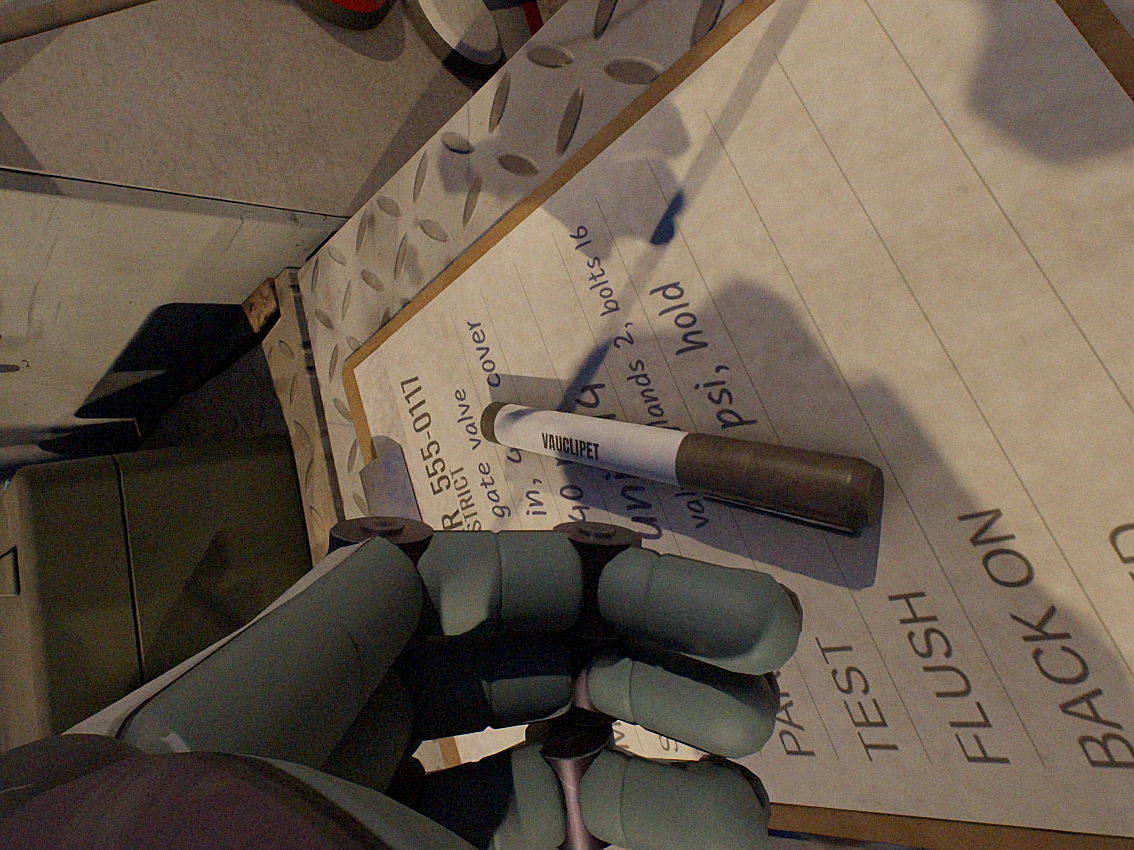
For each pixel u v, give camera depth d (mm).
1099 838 127
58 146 285
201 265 376
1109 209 121
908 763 150
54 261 329
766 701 80
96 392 568
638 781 84
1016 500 133
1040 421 130
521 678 90
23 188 270
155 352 504
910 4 143
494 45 541
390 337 309
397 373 306
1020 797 135
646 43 201
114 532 326
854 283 154
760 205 171
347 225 345
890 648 152
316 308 377
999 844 140
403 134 448
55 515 312
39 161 278
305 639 53
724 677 82
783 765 173
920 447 146
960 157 138
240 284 417
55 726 289
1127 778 123
